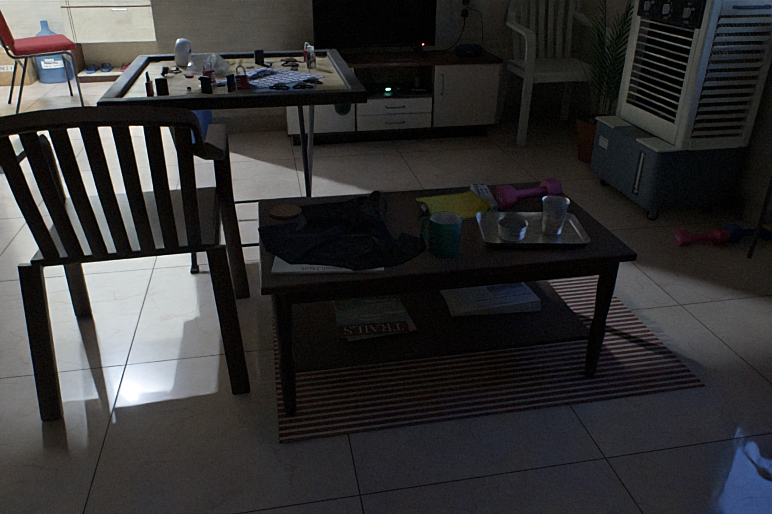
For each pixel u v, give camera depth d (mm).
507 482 1473
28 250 2531
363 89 2078
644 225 2771
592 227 1744
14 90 5057
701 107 2551
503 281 1606
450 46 4037
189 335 2003
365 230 1702
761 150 2703
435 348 1705
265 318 2093
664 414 1683
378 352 1688
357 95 2056
